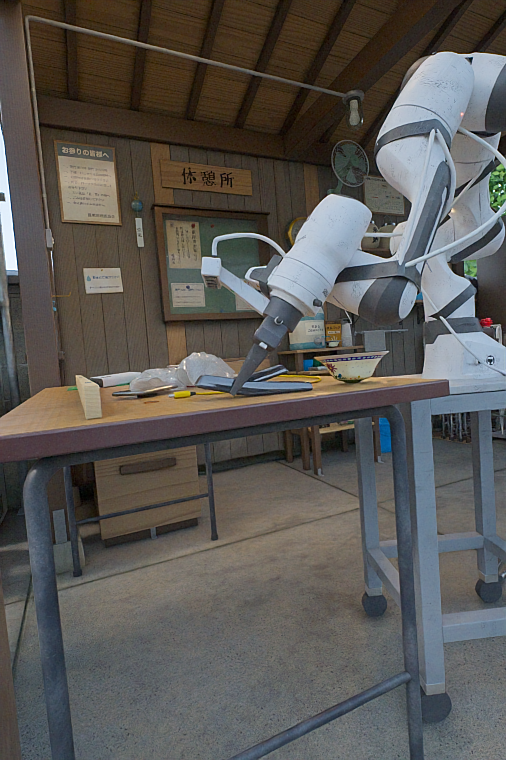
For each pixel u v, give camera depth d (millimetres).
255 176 2853
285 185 2950
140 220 2496
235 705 927
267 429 591
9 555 1788
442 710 846
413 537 838
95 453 495
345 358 671
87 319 2427
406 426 829
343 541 1681
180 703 944
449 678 956
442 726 838
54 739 484
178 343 2653
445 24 2418
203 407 520
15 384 2293
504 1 2382
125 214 2505
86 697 982
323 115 2450
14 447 410
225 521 1981
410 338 3462
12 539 1960
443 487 2218
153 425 466
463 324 940
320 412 558
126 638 1184
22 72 1534
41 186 1608
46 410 644
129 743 853
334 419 638
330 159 3056
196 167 2668
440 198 610
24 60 1536
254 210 2855
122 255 2502
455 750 787
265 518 1980
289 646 1101
